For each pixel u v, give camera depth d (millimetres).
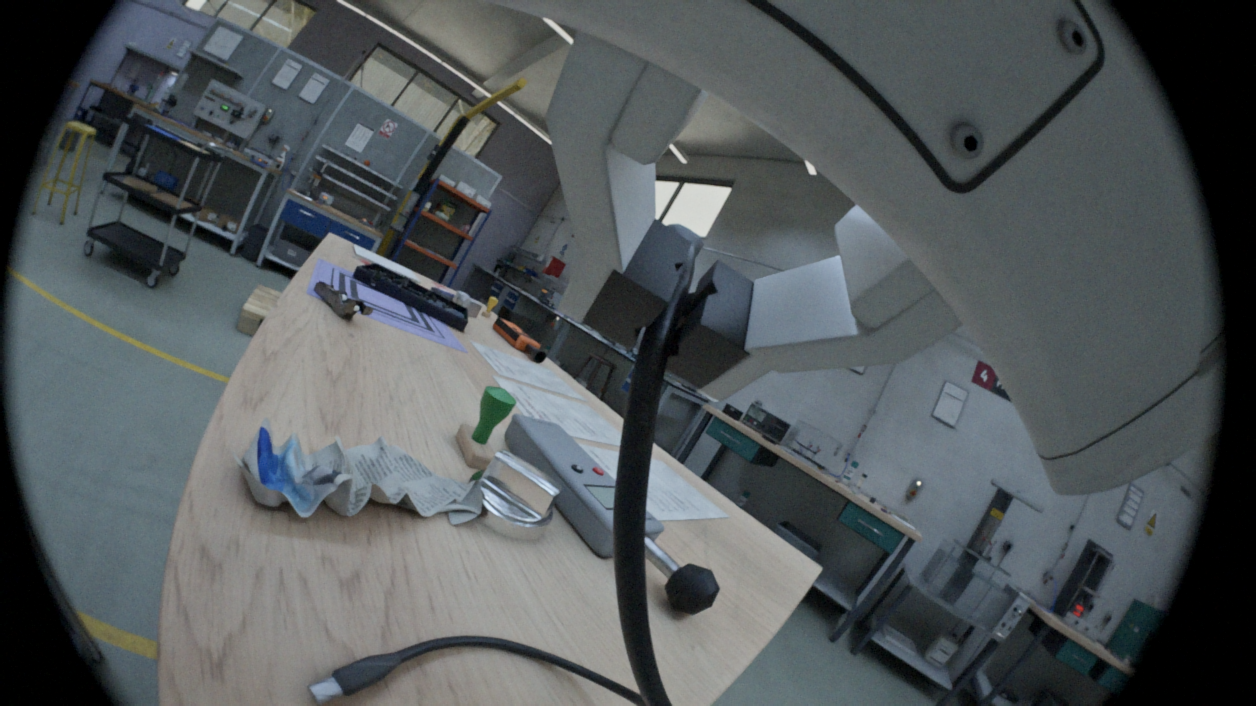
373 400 261
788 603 275
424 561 148
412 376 354
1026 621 1000
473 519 204
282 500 114
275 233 2695
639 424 53
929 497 2019
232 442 119
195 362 962
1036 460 1452
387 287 599
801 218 3505
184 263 1394
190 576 52
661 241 59
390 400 279
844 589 2031
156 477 467
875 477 2375
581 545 240
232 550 76
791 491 2802
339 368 268
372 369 309
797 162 3710
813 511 2617
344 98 2560
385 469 175
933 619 1595
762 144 3792
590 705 110
